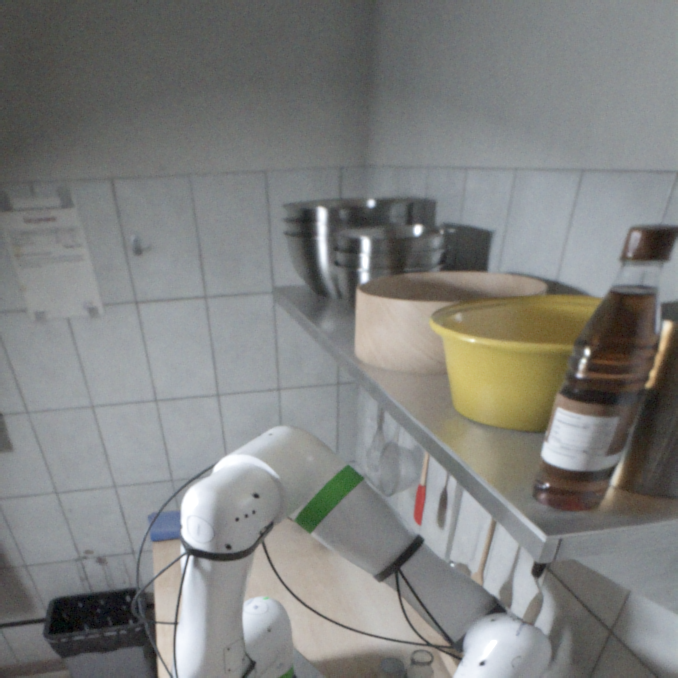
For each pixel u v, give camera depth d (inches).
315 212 47.98
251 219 64.91
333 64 57.52
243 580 33.84
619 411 18.54
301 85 58.15
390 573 35.47
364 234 46.33
